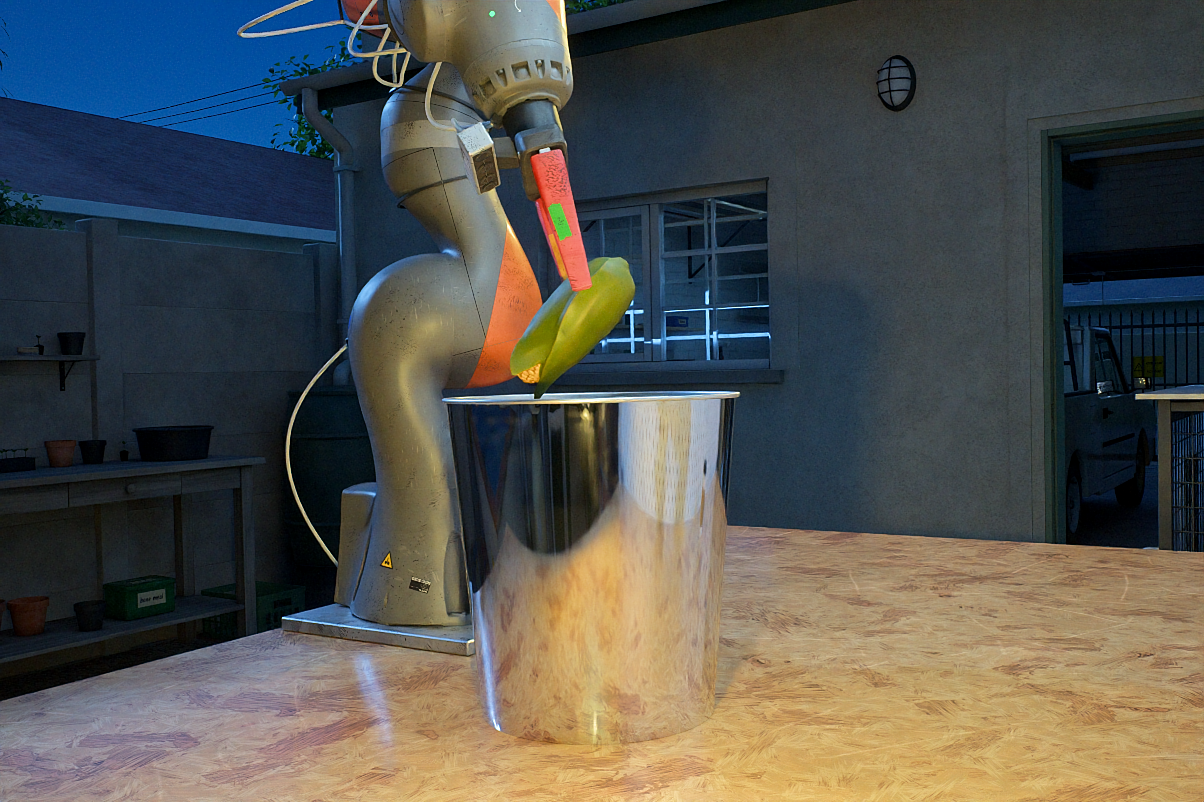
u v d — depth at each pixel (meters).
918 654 1.228
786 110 4.746
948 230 4.394
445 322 1.366
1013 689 1.088
